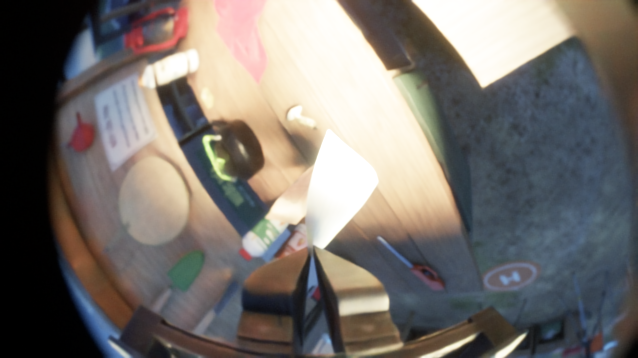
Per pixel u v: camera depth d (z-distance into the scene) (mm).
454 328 53
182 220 350
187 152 1281
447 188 338
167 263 291
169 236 303
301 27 245
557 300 1393
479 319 53
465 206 569
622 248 562
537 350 1367
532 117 775
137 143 278
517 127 851
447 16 202
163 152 361
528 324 2027
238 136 397
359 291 62
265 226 464
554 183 872
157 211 291
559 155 776
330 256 103
